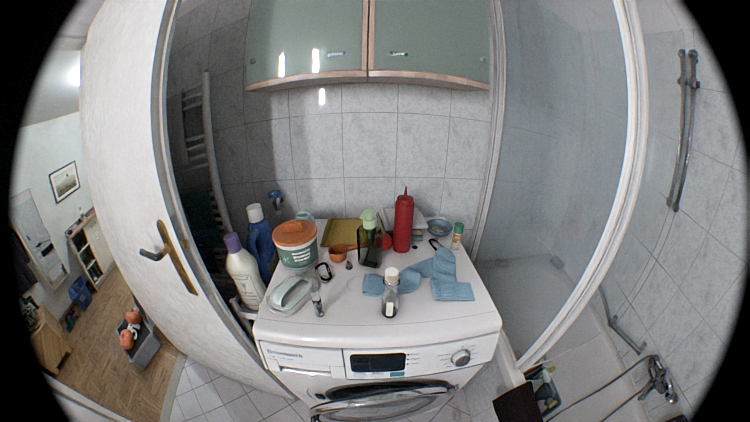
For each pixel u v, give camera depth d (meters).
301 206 0.911
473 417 0.717
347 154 0.822
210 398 0.658
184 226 0.350
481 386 0.750
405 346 0.442
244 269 0.520
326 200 0.906
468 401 0.827
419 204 0.938
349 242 0.729
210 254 0.893
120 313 0.762
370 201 0.919
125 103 0.166
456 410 0.803
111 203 0.290
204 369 0.828
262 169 0.821
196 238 0.838
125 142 0.214
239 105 0.682
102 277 0.882
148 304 0.557
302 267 0.592
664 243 0.250
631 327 0.354
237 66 0.598
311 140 0.785
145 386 0.399
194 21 0.397
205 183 0.818
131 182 0.264
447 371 0.453
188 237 0.363
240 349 0.549
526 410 0.377
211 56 0.541
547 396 0.535
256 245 0.665
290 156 0.807
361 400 0.410
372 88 0.708
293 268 0.588
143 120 0.203
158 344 0.772
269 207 0.903
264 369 0.636
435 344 0.443
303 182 0.862
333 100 0.720
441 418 0.771
